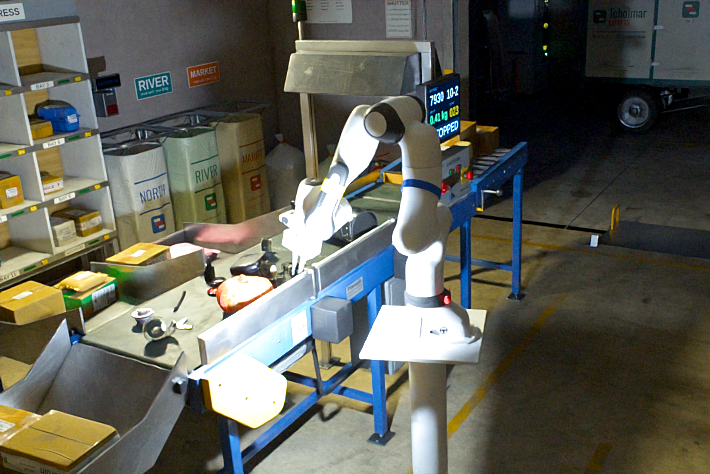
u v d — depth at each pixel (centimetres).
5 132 403.7
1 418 212.6
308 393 354.5
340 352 389.4
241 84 583.7
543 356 374.7
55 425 202.0
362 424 328.8
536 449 306.1
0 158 382.2
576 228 539.3
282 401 244.8
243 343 231.8
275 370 256.7
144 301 308.3
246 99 590.9
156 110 515.0
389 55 294.2
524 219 562.8
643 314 410.8
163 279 300.2
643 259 480.8
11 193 398.9
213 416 340.8
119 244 480.6
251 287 246.4
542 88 1013.9
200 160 502.7
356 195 366.7
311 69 310.4
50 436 197.4
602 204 585.2
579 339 388.7
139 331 242.3
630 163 687.6
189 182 500.8
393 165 398.2
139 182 462.0
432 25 531.6
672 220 544.1
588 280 455.7
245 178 546.4
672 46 736.8
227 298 245.0
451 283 462.3
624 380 350.4
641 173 656.6
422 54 297.1
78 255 432.6
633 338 386.7
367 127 210.8
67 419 204.4
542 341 388.9
